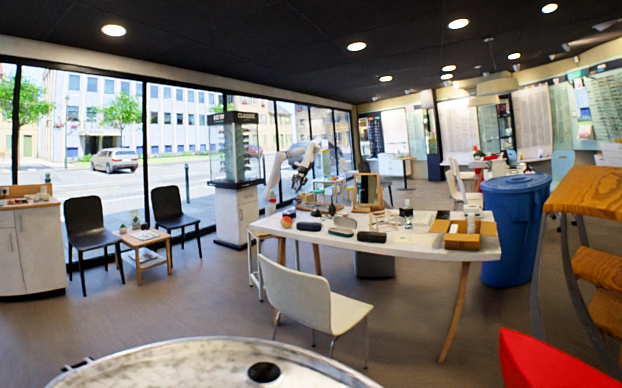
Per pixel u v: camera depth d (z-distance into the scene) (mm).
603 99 2567
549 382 229
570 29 2173
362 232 1384
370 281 2139
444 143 6344
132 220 2839
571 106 3305
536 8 1920
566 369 241
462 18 2436
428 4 2197
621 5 1663
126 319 1744
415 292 1808
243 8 2272
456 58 3873
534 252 1235
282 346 501
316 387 379
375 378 991
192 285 2332
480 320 1102
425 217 1543
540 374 234
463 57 3814
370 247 1285
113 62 3153
